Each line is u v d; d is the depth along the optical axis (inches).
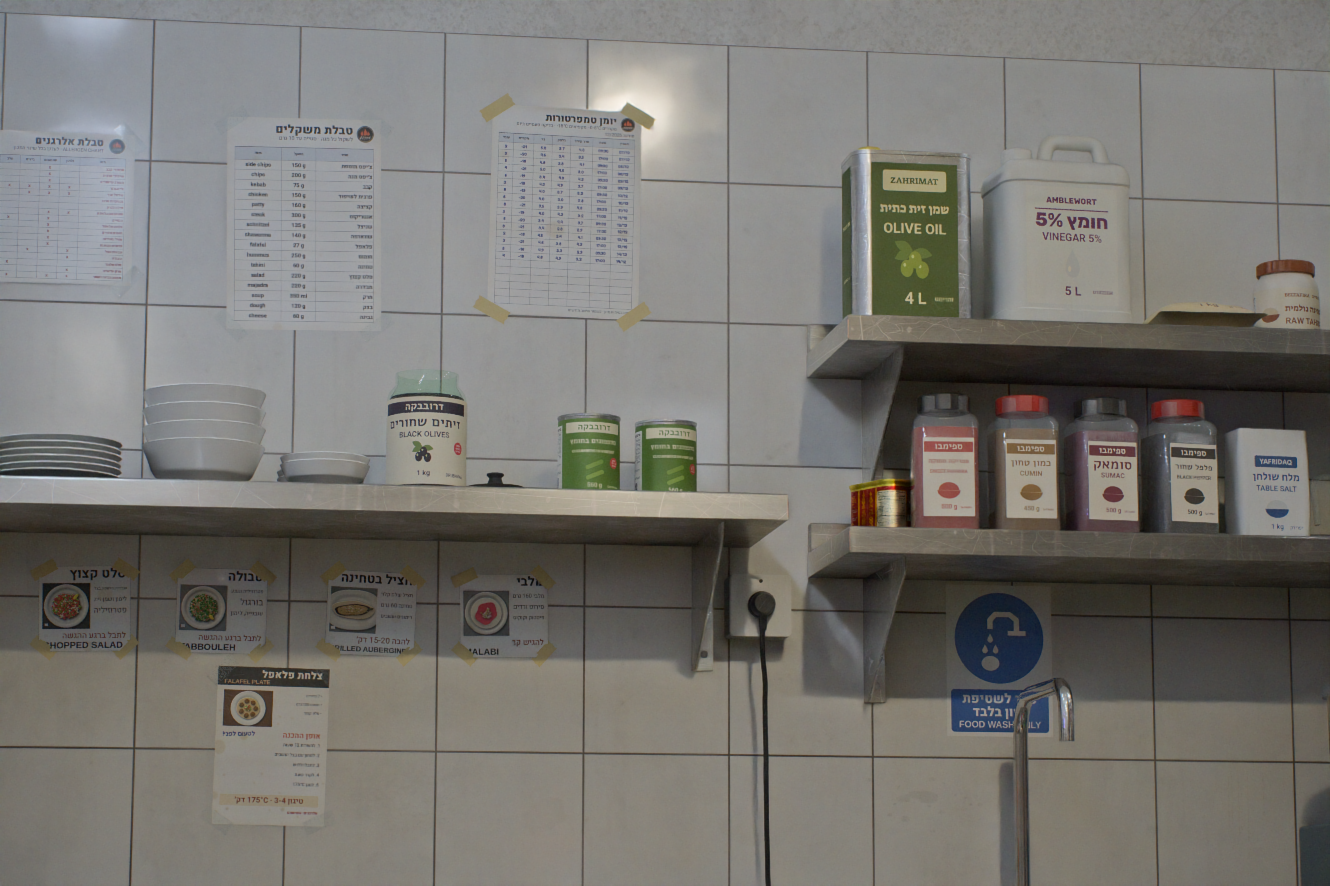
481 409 176.69
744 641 176.83
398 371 176.34
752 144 181.33
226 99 177.29
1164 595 180.77
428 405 168.19
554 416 177.23
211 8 177.96
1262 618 181.41
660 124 180.72
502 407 176.88
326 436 175.19
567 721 174.71
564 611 175.62
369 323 176.48
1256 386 182.13
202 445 165.20
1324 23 187.58
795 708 176.67
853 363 175.46
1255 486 173.66
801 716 176.65
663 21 181.69
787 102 182.02
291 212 176.80
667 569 176.83
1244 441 174.13
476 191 178.56
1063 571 175.10
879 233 173.26
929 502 170.19
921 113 183.09
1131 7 185.97
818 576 177.22
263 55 177.98
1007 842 177.25
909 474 179.69
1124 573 175.91
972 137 183.32
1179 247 184.12
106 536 172.60
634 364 178.35
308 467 164.46
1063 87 184.60
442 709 173.81
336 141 177.80
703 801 175.12
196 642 172.38
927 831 176.69
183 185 176.19
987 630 178.94
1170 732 179.59
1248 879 178.93
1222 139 185.53
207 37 177.67
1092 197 174.93
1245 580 178.91
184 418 165.64
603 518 166.53
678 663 176.10
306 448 174.93
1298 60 186.98
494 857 172.99
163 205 175.85
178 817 170.86
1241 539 170.20
